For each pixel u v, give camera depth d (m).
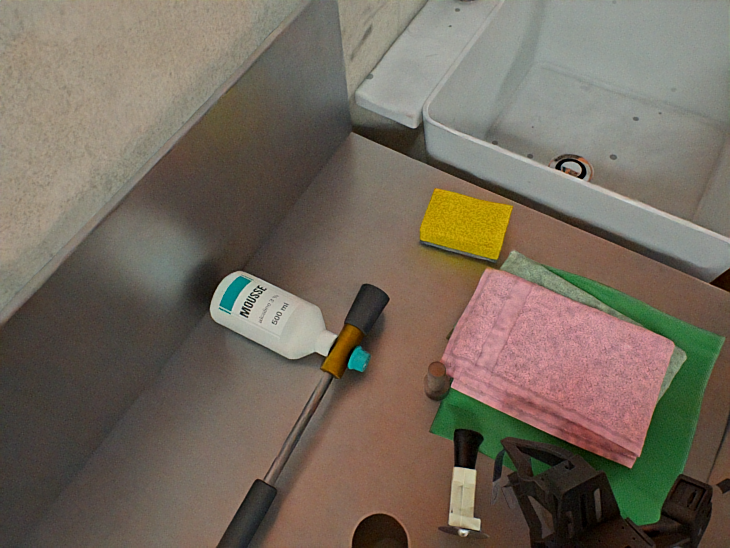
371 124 1.026
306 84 0.695
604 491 0.475
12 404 0.511
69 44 0.451
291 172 0.758
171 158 0.545
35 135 0.460
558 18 1.226
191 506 0.624
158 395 0.685
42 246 0.515
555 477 0.470
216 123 0.580
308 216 0.798
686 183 1.149
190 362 0.703
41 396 0.538
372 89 0.894
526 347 0.657
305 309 0.657
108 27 0.474
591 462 0.623
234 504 0.622
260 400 0.675
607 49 1.220
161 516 0.621
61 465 0.613
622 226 0.815
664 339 0.653
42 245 0.515
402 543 0.542
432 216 0.741
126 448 0.657
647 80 1.224
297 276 0.752
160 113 0.567
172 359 0.706
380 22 0.885
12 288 0.507
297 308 0.656
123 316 0.590
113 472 0.645
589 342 0.656
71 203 0.522
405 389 0.672
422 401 0.664
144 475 0.642
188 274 0.656
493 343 0.661
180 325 0.691
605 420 0.614
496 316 0.677
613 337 0.658
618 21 1.164
